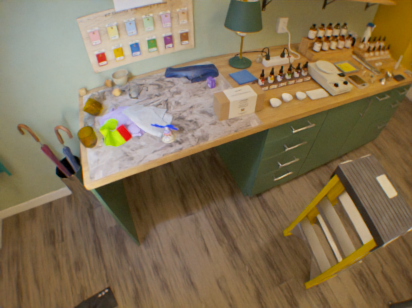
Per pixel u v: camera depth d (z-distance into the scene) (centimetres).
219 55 150.6
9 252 151.4
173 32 124.2
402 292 133.6
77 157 153.6
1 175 140.0
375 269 147.3
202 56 146.6
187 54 141.1
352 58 158.1
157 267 154.0
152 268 153.4
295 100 122.3
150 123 108.5
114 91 121.0
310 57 149.0
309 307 135.5
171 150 100.6
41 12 85.5
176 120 111.6
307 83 132.8
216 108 110.1
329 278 143.0
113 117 110.1
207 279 149.6
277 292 143.1
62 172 154.2
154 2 96.2
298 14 146.8
